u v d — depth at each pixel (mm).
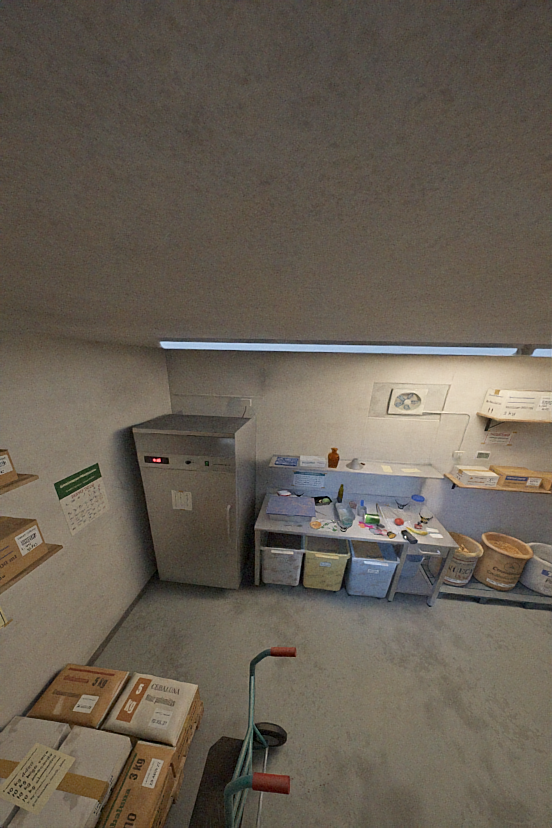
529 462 2266
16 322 789
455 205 164
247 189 154
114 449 1777
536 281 300
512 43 82
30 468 1236
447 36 80
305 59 88
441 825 1168
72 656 1579
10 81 97
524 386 2050
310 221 187
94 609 1724
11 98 103
